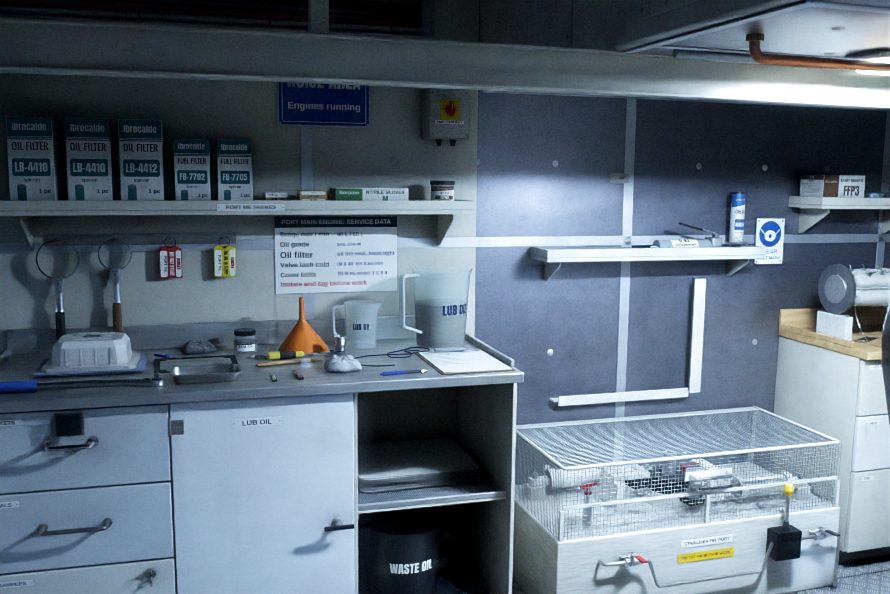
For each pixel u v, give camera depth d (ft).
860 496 10.345
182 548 7.699
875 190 11.691
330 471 7.995
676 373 11.176
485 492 8.696
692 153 10.811
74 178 8.317
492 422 9.107
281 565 7.983
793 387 11.289
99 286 9.035
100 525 7.468
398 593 8.940
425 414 10.225
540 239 10.372
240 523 7.820
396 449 9.707
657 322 10.994
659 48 6.518
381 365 8.528
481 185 10.080
